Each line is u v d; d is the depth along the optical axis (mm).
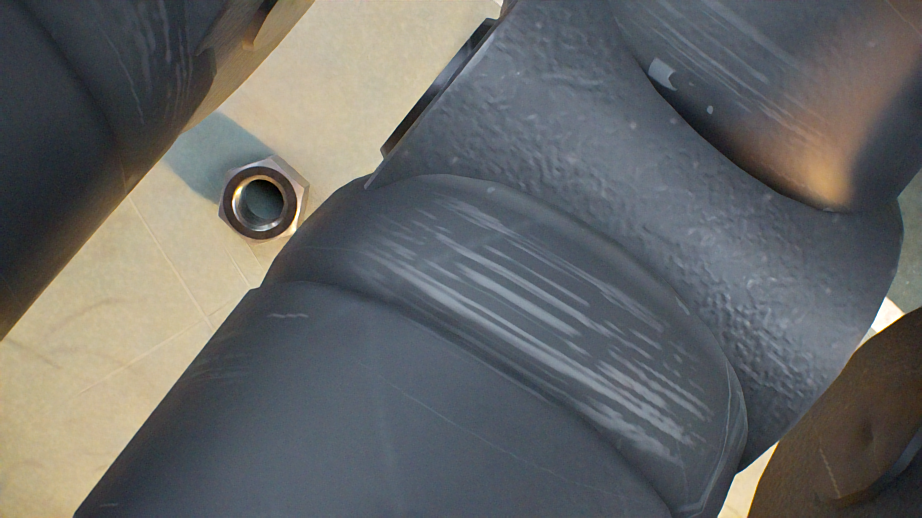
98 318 435
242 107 420
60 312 435
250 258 431
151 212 427
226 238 429
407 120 52
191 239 429
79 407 442
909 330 64
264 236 411
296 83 418
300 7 58
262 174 406
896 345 64
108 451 446
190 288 433
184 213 427
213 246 430
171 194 426
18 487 449
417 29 414
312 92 419
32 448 446
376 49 416
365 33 414
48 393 441
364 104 420
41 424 444
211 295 433
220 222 428
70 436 445
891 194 51
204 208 427
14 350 438
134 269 431
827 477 60
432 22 414
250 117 420
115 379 440
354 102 419
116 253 430
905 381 59
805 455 64
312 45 415
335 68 417
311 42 415
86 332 436
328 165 424
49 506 451
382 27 414
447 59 416
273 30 55
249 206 427
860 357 67
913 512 51
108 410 443
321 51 416
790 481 64
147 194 426
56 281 432
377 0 412
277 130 421
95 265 431
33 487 449
